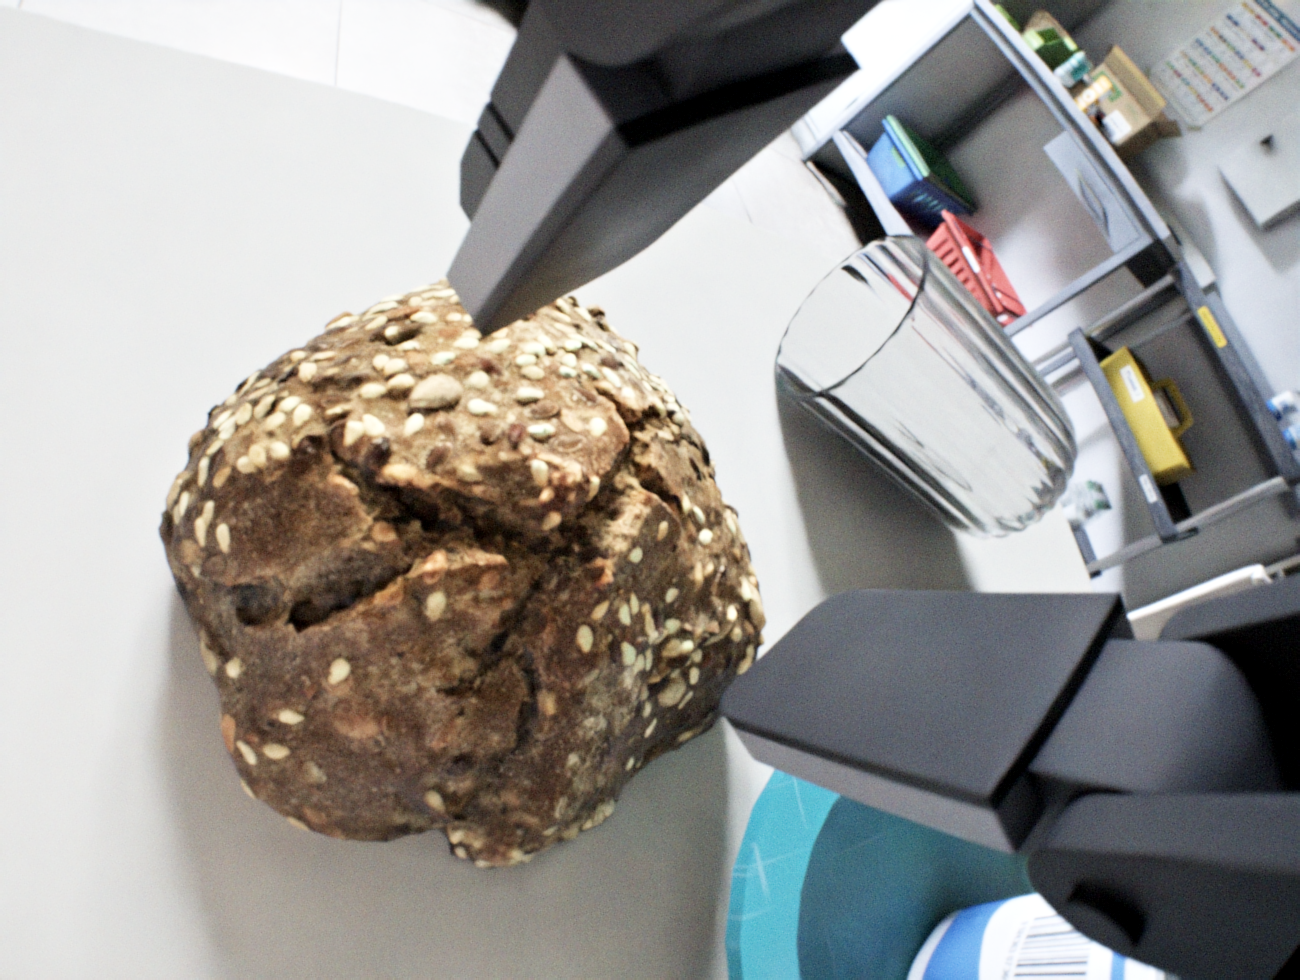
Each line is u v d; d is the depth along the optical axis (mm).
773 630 180
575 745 104
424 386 102
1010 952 128
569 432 109
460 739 96
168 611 100
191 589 93
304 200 153
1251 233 1673
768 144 53
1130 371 1642
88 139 123
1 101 114
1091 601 50
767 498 203
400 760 93
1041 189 2247
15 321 101
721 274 246
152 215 127
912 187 2207
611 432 114
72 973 69
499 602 96
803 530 206
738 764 153
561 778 104
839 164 2627
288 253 144
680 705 128
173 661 97
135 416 109
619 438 114
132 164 128
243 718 89
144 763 87
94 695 87
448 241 175
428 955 98
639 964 117
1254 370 1660
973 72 2250
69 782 79
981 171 2443
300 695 88
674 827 136
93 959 71
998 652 53
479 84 1520
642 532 113
